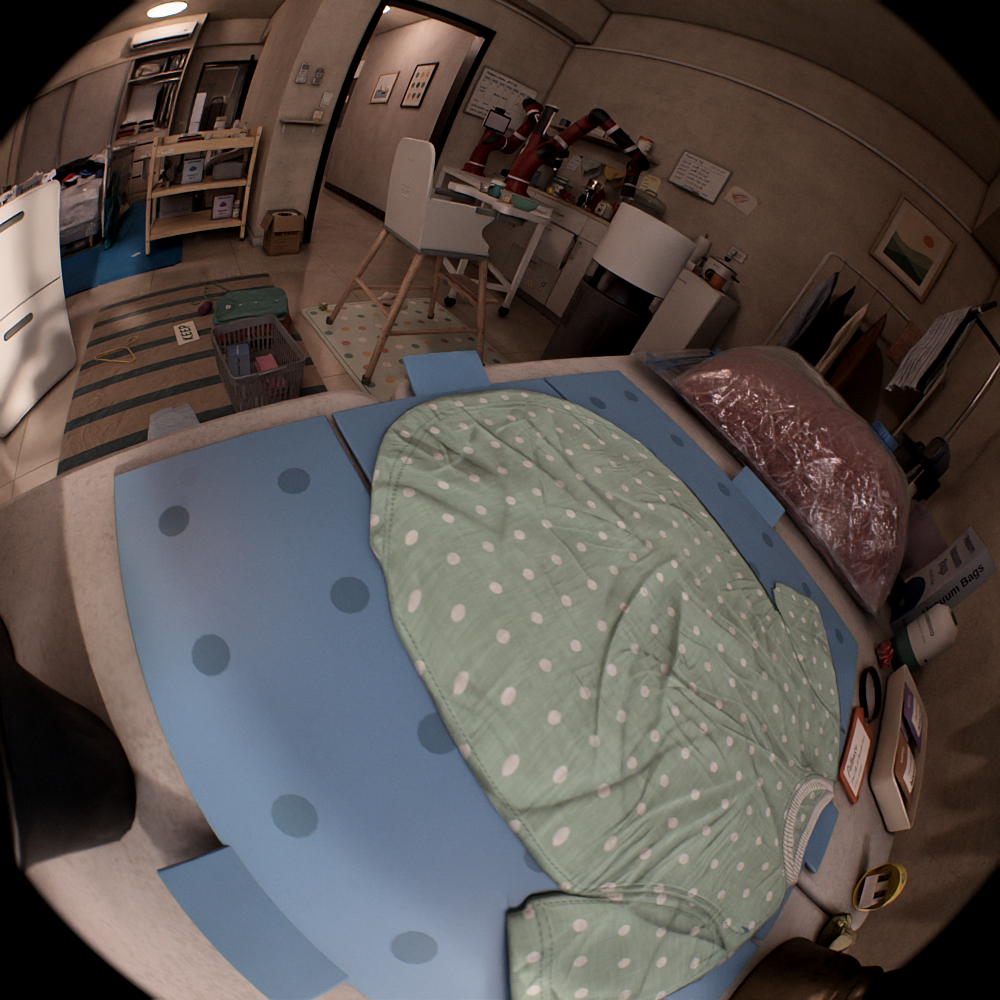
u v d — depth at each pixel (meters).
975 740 0.150
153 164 1.004
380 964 0.053
